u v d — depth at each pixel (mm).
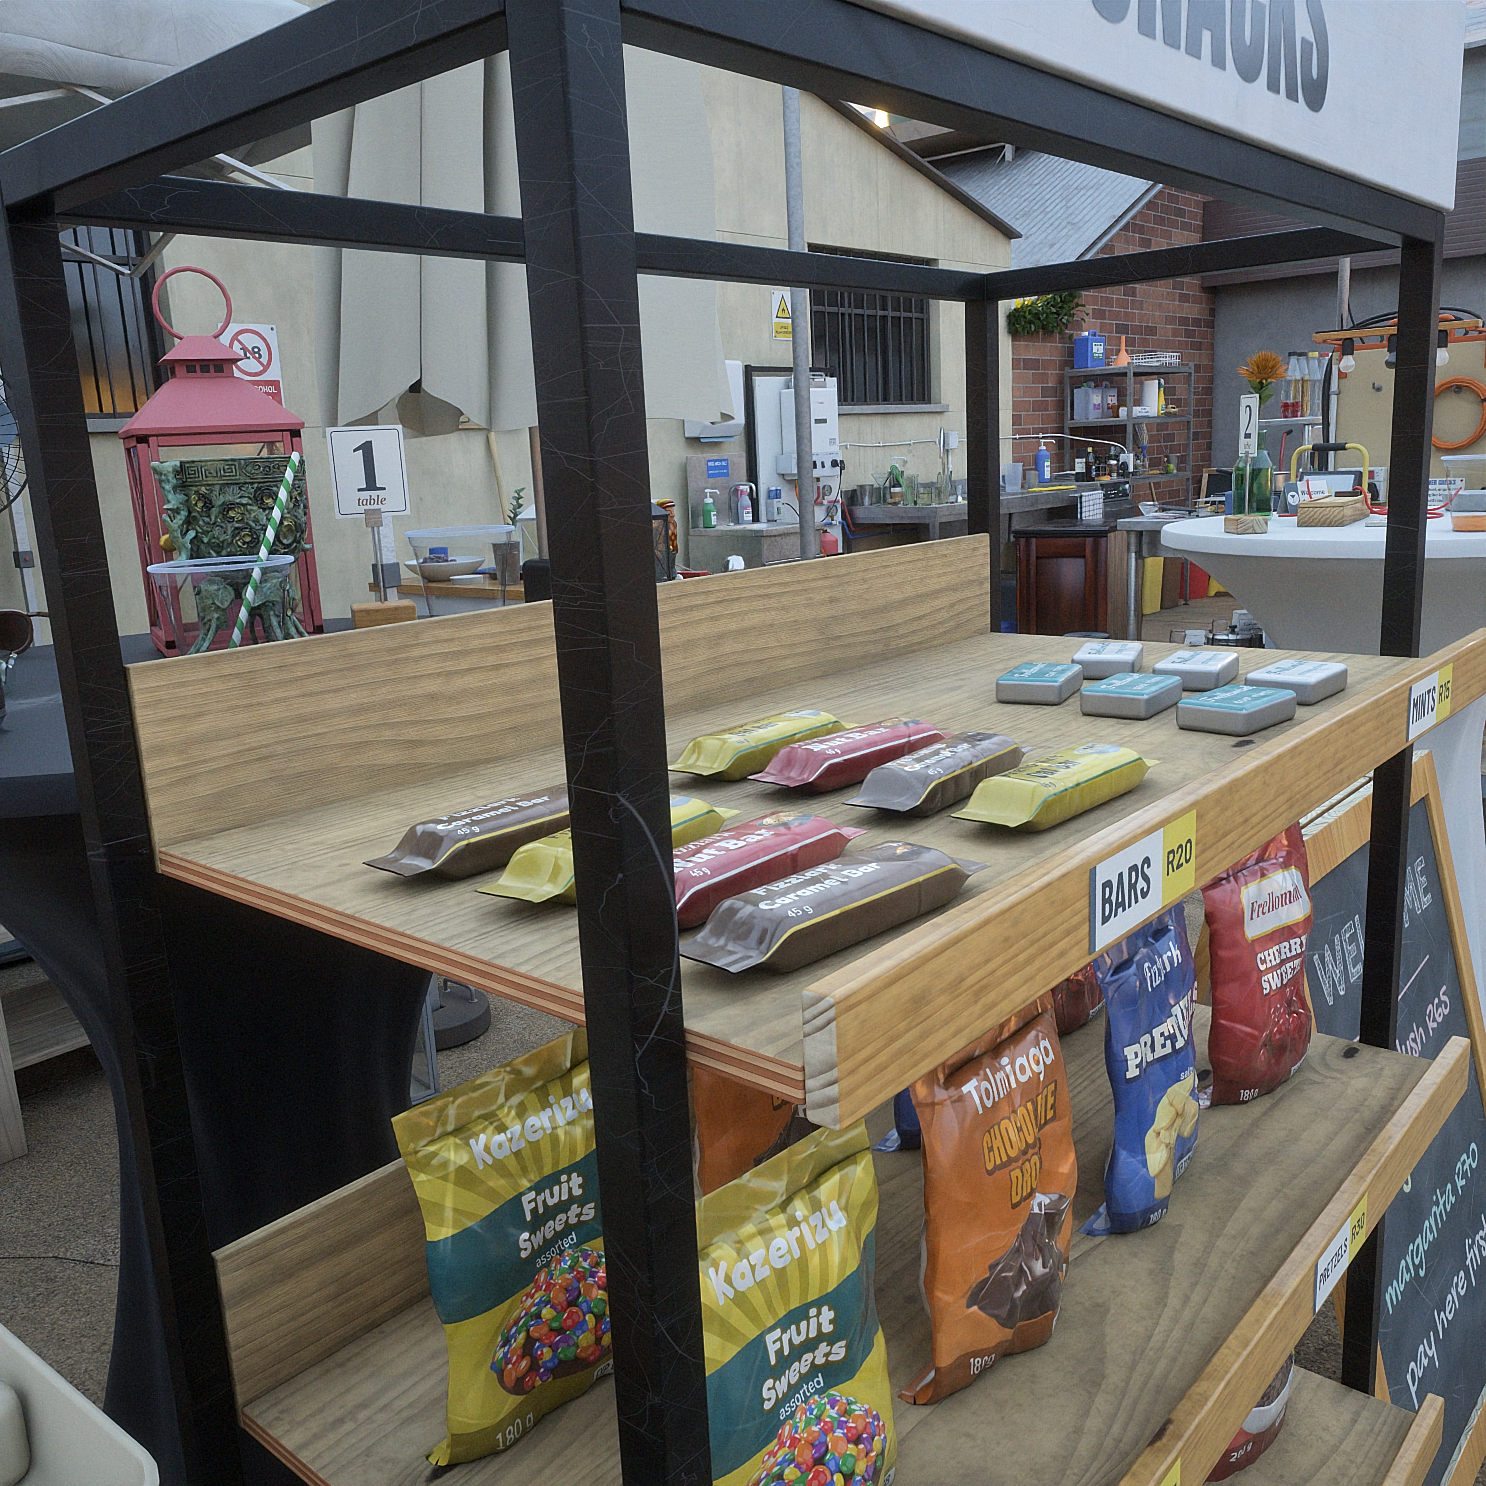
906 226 7257
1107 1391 619
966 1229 604
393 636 657
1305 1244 686
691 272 790
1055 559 6730
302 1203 1055
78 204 506
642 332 1503
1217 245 912
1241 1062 856
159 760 574
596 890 353
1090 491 7862
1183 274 932
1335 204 688
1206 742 674
